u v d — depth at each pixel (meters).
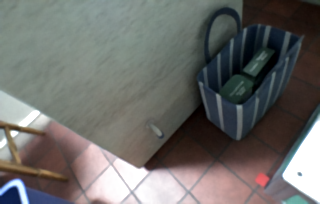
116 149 0.563
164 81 0.553
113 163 0.811
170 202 0.675
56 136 0.974
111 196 0.742
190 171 0.710
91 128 0.453
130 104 0.504
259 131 0.714
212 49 0.643
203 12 0.515
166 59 0.510
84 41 0.336
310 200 0.351
